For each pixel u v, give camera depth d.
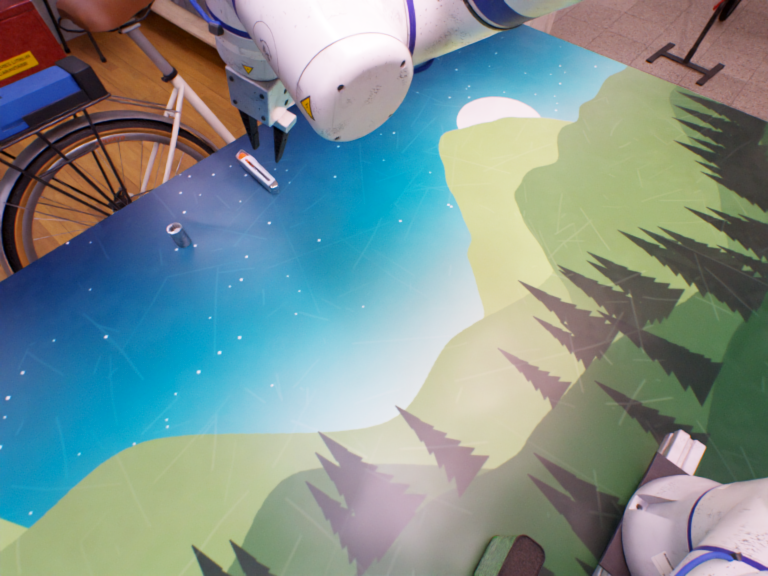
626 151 1.031
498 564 0.468
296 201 0.940
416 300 0.803
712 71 2.441
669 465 0.604
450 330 0.770
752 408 0.694
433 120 1.093
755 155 1.024
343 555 0.584
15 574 0.572
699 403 0.698
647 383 0.717
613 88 1.170
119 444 0.662
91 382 0.716
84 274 0.834
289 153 1.025
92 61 2.507
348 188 0.962
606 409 0.693
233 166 1.000
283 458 0.652
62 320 0.779
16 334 0.764
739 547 0.360
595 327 0.773
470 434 0.671
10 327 0.771
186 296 0.807
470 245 0.875
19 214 1.071
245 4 0.329
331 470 0.642
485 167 1.000
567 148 1.036
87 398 0.701
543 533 0.598
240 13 0.343
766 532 0.359
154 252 0.864
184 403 0.697
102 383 0.715
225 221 0.908
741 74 2.445
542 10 0.303
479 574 0.518
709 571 0.355
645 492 0.559
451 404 0.697
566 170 0.995
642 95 1.153
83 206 1.886
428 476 0.638
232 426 0.677
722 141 1.051
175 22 2.328
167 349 0.749
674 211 0.926
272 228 0.898
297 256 0.859
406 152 1.027
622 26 2.734
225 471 0.641
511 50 1.272
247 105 0.520
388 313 0.788
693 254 0.863
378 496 0.623
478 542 0.593
